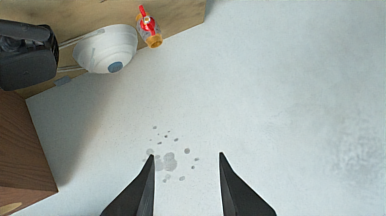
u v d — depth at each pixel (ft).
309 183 2.155
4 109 1.719
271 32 2.439
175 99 2.264
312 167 2.184
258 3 2.500
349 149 2.229
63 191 2.063
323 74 2.369
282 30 2.448
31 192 1.661
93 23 1.795
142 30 1.886
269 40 2.420
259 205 0.625
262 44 2.408
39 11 1.504
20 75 1.632
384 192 2.160
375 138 2.259
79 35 1.833
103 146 2.154
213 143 2.196
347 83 2.360
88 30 1.831
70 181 2.083
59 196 2.054
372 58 2.426
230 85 2.311
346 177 2.176
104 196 2.069
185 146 2.181
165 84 2.290
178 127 2.213
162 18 2.090
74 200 2.052
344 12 2.521
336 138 2.246
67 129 2.171
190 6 2.115
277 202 2.112
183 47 2.371
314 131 2.252
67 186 2.073
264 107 2.280
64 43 1.814
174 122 2.221
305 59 2.394
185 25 2.319
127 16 1.889
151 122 2.213
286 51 2.403
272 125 2.249
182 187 2.109
